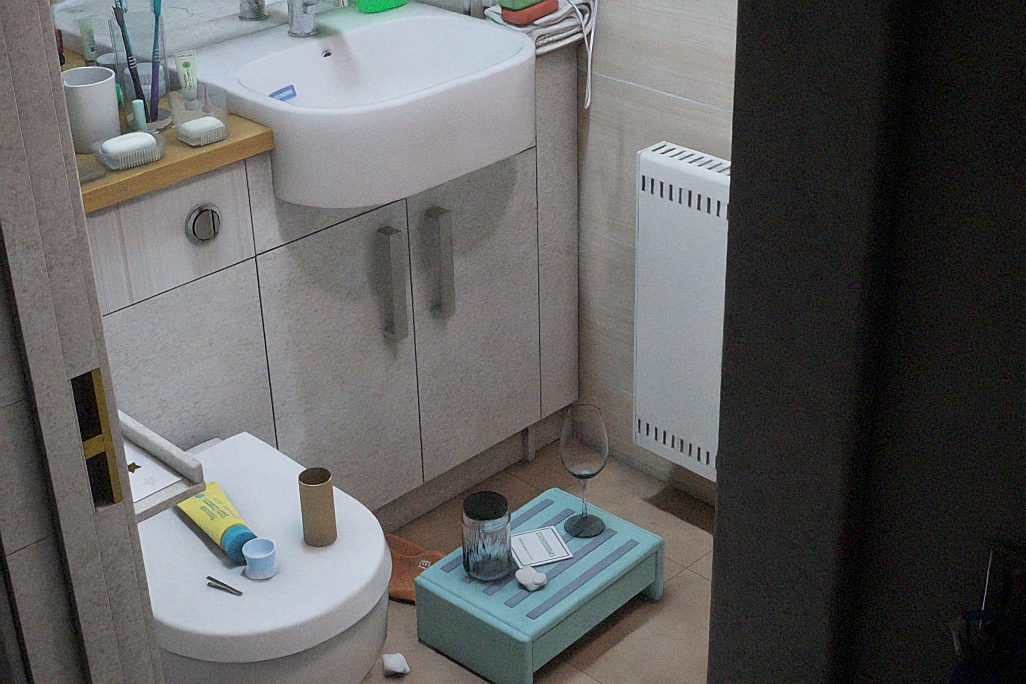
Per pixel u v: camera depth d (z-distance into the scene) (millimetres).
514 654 2439
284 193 2363
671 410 2760
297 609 1990
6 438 1310
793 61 534
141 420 2342
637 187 2623
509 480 3041
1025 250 514
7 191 1222
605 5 2687
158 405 2356
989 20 493
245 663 1977
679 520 2908
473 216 2719
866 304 553
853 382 568
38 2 1210
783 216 562
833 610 617
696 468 2767
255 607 1994
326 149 2296
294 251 2450
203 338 2376
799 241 561
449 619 2527
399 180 2349
